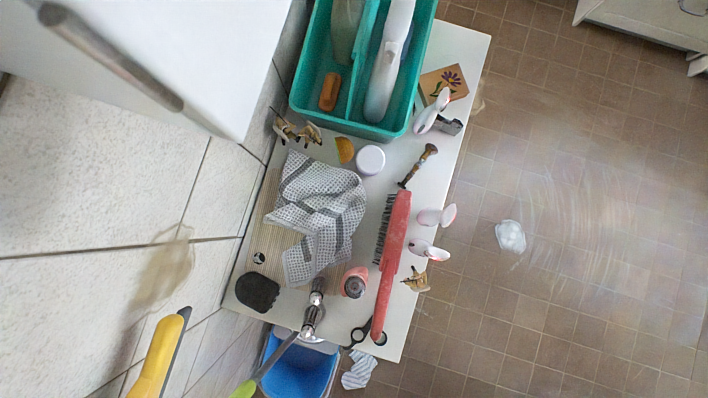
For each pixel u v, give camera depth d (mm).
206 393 670
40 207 184
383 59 389
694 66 1475
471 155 1453
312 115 504
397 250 521
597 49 1503
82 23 57
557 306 1400
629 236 1430
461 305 1396
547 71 1492
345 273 529
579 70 1495
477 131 1463
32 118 165
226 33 100
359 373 1361
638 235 1431
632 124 1474
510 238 1421
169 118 130
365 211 588
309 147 597
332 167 583
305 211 560
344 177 561
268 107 510
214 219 435
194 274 425
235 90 118
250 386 582
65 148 188
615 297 1406
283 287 574
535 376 1374
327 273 574
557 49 1500
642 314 1402
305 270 571
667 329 1397
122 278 278
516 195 1440
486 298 1400
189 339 478
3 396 198
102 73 91
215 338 612
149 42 71
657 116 1479
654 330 1397
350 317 571
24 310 194
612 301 1406
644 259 1423
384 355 567
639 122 1475
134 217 269
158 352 277
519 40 1502
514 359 1380
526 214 1433
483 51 617
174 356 312
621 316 1400
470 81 611
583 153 1460
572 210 1438
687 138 1472
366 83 604
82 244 223
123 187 245
